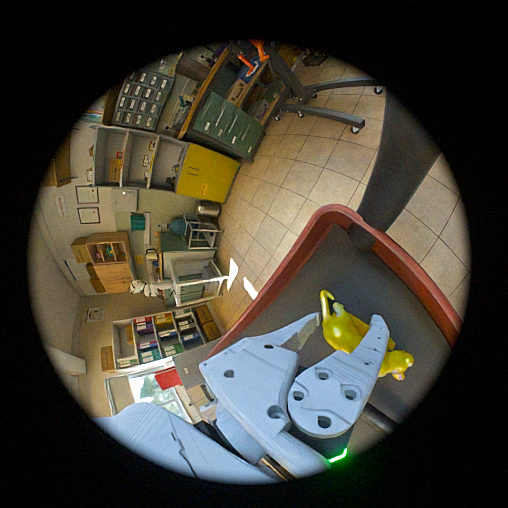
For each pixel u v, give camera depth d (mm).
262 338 67
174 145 904
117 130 348
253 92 643
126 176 760
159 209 1384
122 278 1306
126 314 1469
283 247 1011
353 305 73
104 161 500
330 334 61
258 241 1224
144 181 957
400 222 350
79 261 702
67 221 482
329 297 82
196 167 1040
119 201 892
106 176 624
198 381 972
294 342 66
